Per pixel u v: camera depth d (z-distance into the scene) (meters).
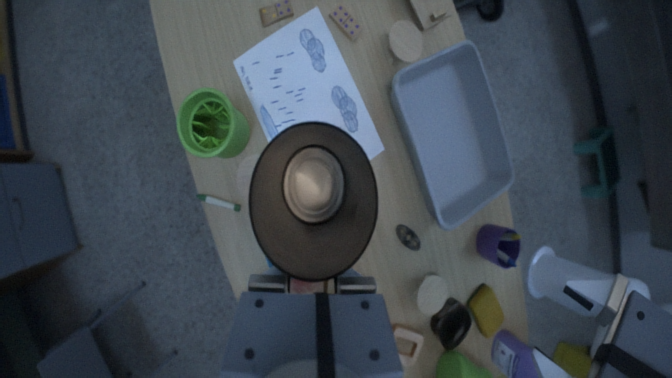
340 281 0.200
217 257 1.231
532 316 1.466
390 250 0.581
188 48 0.509
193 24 0.507
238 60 0.523
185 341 1.232
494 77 1.343
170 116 1.169
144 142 1.159
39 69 1.043
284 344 0.150
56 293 1.125
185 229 1.206
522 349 0.533
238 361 0.137
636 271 1.353
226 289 1.244
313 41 0.538
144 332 1.203
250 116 0.533
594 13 1.224
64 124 1.090
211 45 0.515
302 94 0.542
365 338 0.157
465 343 0.619
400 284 0.588
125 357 1.195
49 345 1.127
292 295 0.185
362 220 0.247
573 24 1.403
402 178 0.575
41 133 1.070
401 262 0.585
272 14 0.514
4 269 0.641
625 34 0.850
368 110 0.559
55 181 1.022
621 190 1.390
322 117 0.549
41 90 1.054
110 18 1.092
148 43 1.132
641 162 1.189
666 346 0.109
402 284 0.588
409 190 0.578
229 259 0.544
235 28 0.519
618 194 1.423
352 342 0.154
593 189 1.368
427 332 0.603
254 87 0.530
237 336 0.151
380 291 0.583
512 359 0.542
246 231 0.545
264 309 0.172
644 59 0.795
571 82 1.418
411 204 0.580
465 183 0.590
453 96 0.576
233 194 0.538
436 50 0.569
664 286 1.128
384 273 0.582
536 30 1.366
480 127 0.571
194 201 1.205
